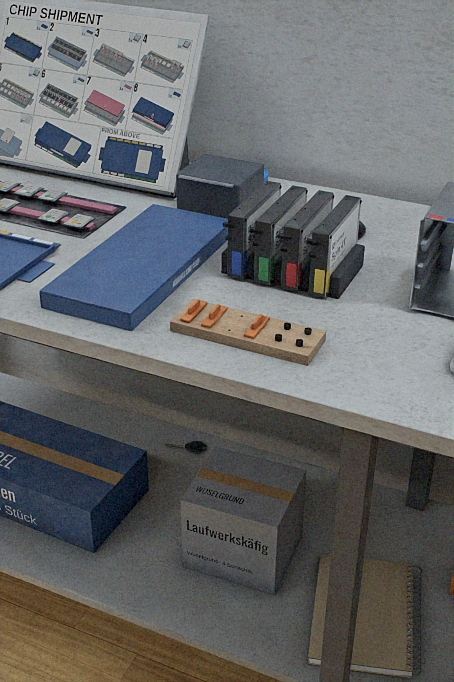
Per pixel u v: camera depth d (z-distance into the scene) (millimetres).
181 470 2001
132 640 1858
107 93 1673
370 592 1683
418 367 1185
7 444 1900
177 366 1189
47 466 1842
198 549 1715
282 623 1646
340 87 1618
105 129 1677
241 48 1661
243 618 1655
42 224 1540
